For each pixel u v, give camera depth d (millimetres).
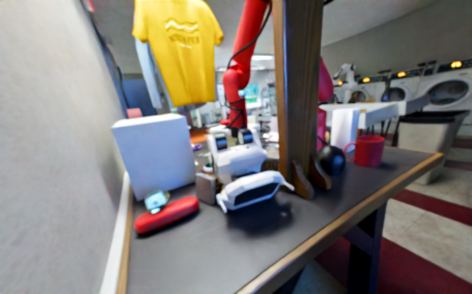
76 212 297
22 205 203
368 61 4914
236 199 401
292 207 457
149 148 550
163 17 1083
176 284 301
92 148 470
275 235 375
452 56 3839
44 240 218
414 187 1990
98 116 653
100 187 439
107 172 538
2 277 170
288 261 316
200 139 1362
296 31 406
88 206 345
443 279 1137
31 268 195
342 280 1137
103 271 338
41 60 370
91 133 503
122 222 481
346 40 5244
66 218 267
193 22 1150
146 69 1297
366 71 5001
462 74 3192
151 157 558
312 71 462
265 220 422
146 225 413
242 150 444
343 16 3560
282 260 318
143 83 2943
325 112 695
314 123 513
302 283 1138
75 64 599
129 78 6618
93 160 448
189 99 1253
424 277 1144
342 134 778
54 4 663
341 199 468
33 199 219
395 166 611
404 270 1179
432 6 3927
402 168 594
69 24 760
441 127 1784
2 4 333
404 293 1068
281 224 404
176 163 603
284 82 424
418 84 3581
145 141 540
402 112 2015
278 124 478
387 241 1375
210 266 324
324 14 3304
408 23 4203
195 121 10632
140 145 535
